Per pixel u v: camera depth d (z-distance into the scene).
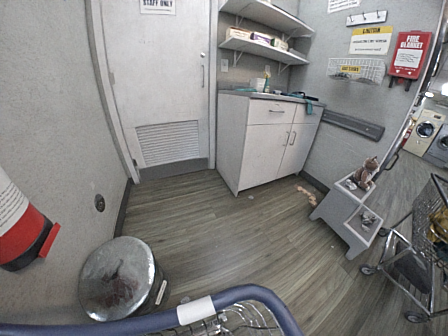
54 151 0.351
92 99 0.658
